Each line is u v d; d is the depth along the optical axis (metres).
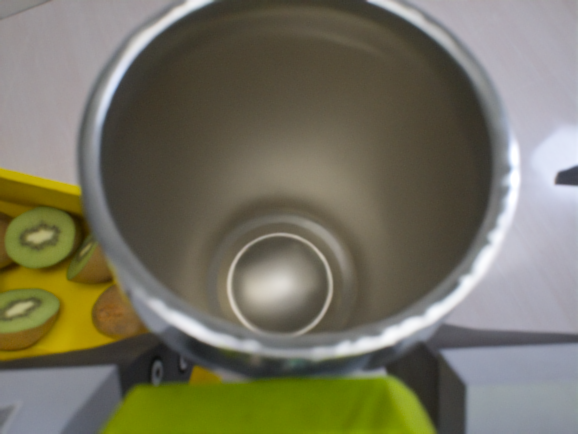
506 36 0.371
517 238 0.323
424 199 0.087
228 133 0.101
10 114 0.393
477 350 0.068
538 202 0.329
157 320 0.051
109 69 0.050
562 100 0.350
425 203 0.086
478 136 0.052
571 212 0.325
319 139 0.109
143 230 0.083
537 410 0.058
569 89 0.352
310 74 0.085
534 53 0.364
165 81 0.071
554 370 0.060
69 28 0.414
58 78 0.399
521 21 0.373
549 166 0.336
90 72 0.398
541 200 0.329
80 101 0.390
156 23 0.053
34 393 0.063
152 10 0.411
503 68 0.362
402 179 0.094
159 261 0.094
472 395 0.058
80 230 0.325
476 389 0.058
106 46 0.404
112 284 0.338
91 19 0.415
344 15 0.061
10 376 0.069
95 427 0.062
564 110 0.347
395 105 0.081
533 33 0.369
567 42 0.364
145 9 0.413
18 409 0.059
